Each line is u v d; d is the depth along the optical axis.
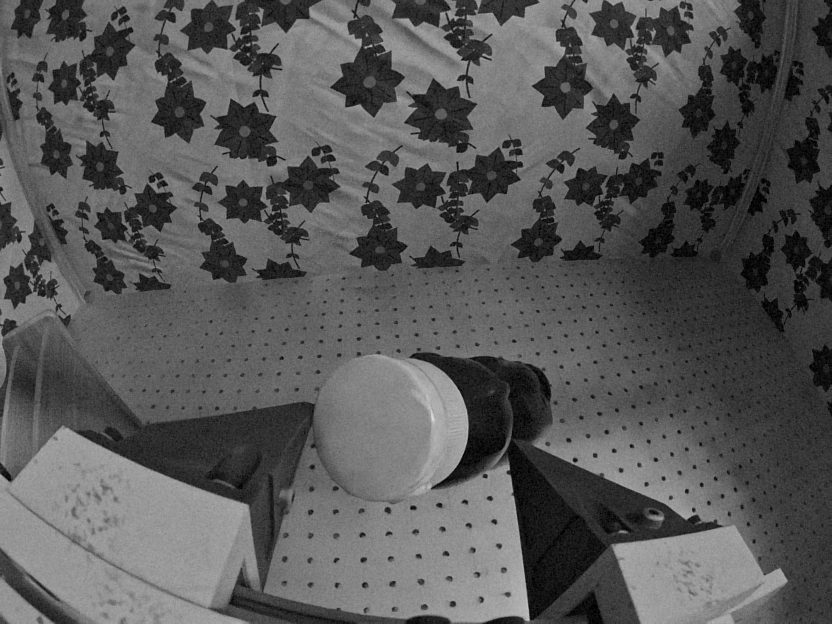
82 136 0.374
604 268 0.614
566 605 0.062
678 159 0.502
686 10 0.333
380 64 0.397
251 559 0.056
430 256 0.597
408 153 0.480
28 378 0.219
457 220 0.557
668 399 0.418
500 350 0.488
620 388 0.437
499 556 0.302
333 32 0.363
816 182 0.367
